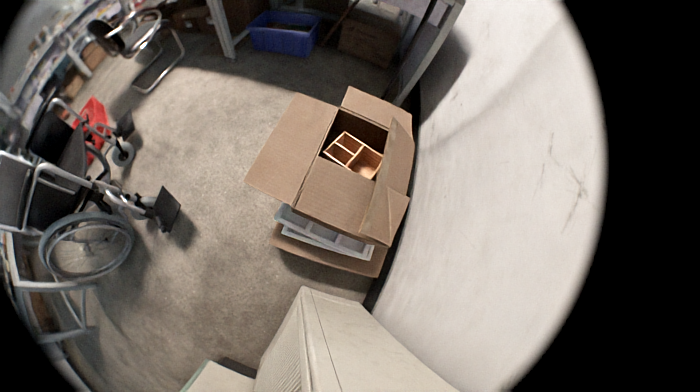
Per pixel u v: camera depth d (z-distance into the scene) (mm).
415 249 521
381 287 580
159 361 411
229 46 1038
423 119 825
